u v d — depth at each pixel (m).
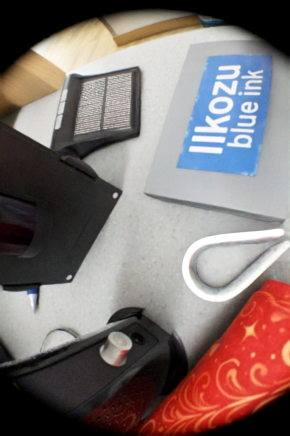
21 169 0.074
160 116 0.131
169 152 0.101
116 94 0.142
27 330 0.151
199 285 0.090
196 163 0.093
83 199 0.109
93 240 0.133
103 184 0.115
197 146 0.094
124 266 0.121
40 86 0.198
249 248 0.092
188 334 0.096
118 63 0.166
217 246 0.091
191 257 0.093
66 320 0.134
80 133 0.139
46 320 0.143
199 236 0.104
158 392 0.072
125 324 0.091
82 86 0.151
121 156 0.139
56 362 0.053
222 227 0.099
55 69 0.196
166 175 0.099
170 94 0.131
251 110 0.085
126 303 0.115
